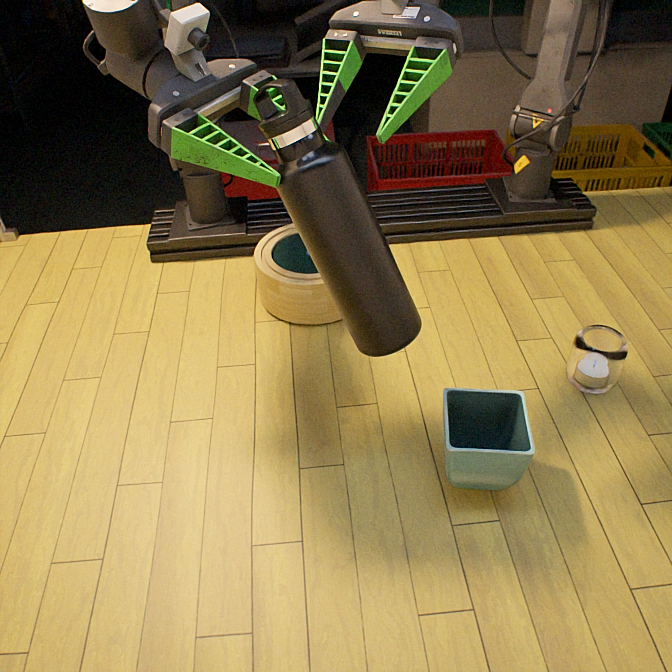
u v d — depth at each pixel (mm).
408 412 763
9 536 648
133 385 815
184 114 542
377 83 4197
